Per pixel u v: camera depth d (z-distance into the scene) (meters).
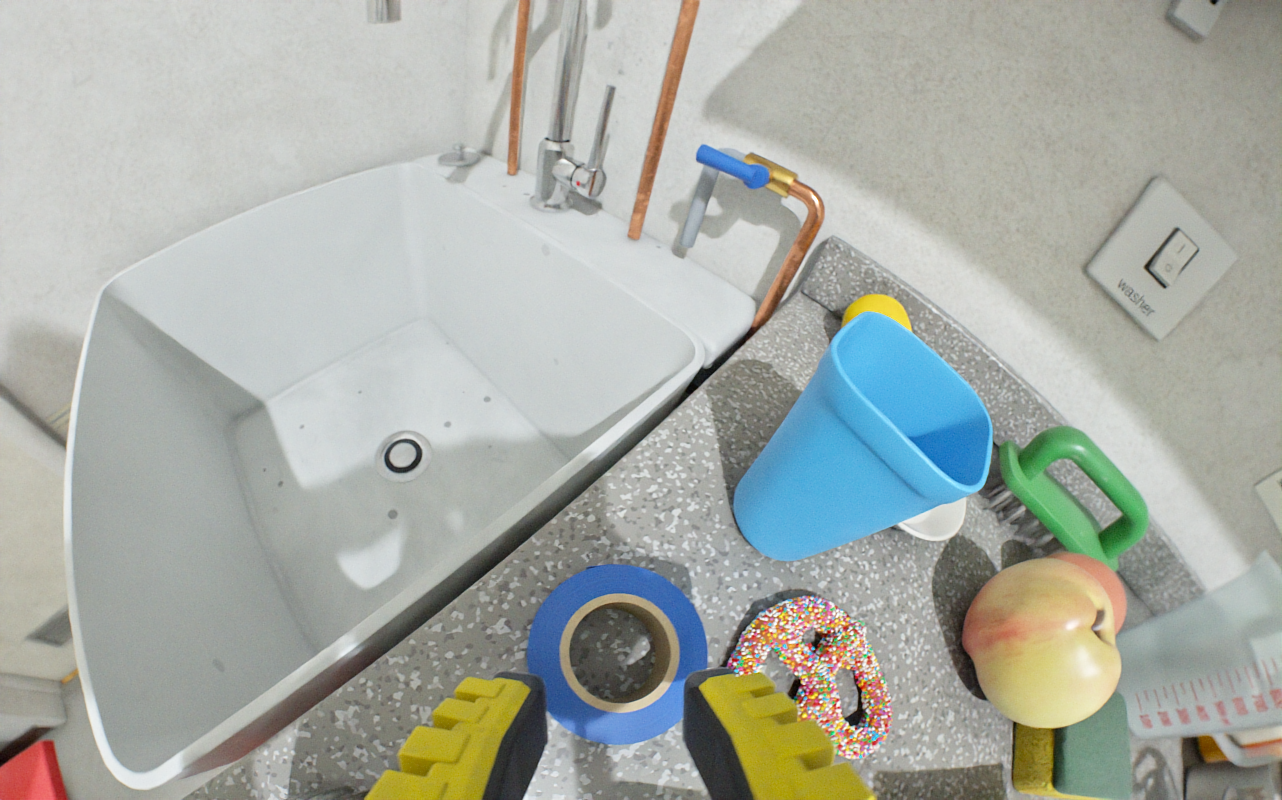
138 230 0.262
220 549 0.280
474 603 0.128
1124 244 0.115
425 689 0.103
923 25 0.150
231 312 0.406
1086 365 0.168
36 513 0.263
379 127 0.450
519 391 0.574
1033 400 0.202
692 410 0.207
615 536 0.155
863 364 0.134
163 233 0.292
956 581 0.155
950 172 0.195
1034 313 0.190
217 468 0.376
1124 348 0.140
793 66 0.232
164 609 0.155
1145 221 0.098
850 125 0.230
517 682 0.076
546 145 0.369
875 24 0.172
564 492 0.229
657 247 0.406
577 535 0.153
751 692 0.067
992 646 0.102
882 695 0.108
